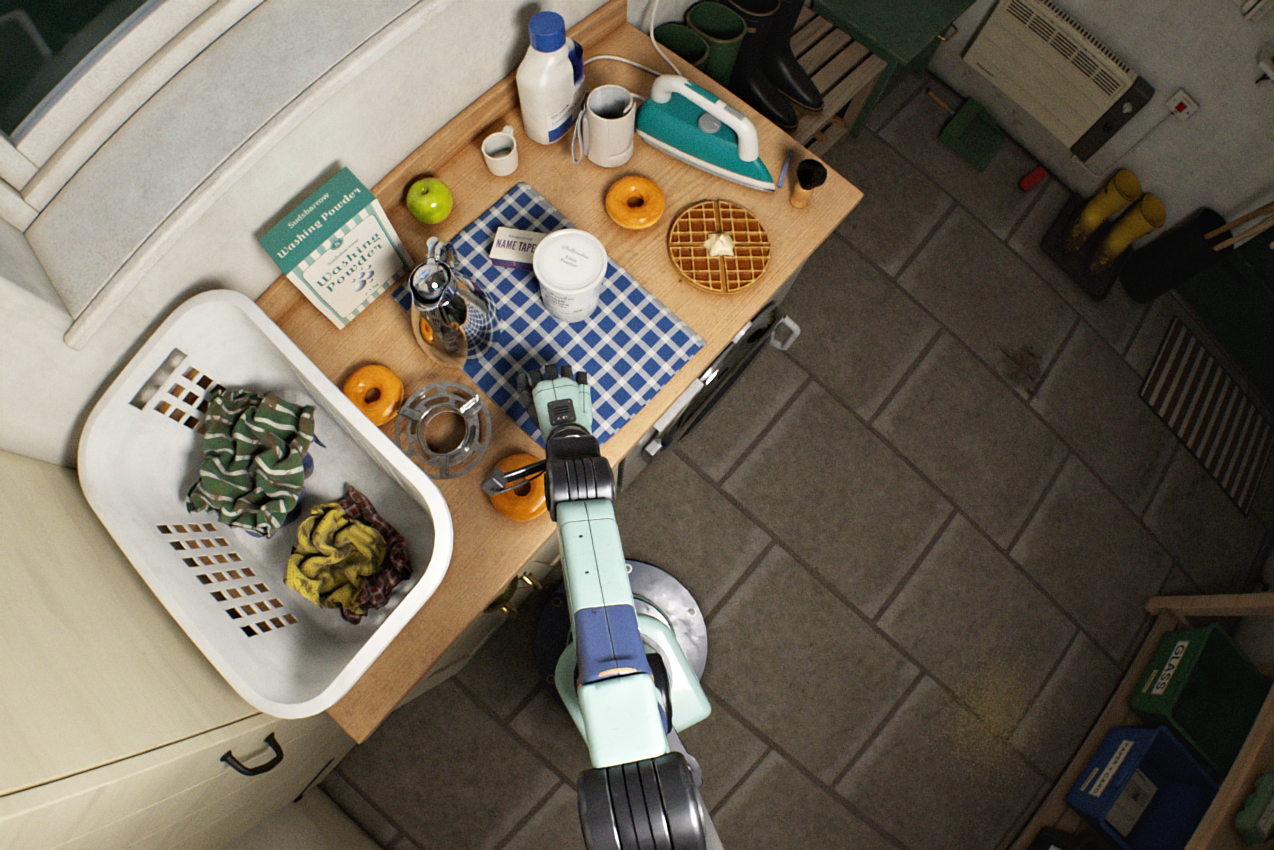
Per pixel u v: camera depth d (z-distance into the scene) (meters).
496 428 1.059
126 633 0.681
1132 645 1.964
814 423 2.037
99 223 0.723
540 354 1.085
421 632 0.987
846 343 2.098
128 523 0.767
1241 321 2.078
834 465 2.015
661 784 0.511
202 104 0.767
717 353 1.113
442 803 1.738
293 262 0.863
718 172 1.166
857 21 1.839
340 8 0.811
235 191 0.809
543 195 1.147
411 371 1.068
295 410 0.936
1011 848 1.701
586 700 0.582
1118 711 1.795
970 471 2.042
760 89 1.676
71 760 0.443
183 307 0.809
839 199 1.186
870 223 2.197
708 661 1.875
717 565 1.933
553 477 0.759
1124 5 1.563
